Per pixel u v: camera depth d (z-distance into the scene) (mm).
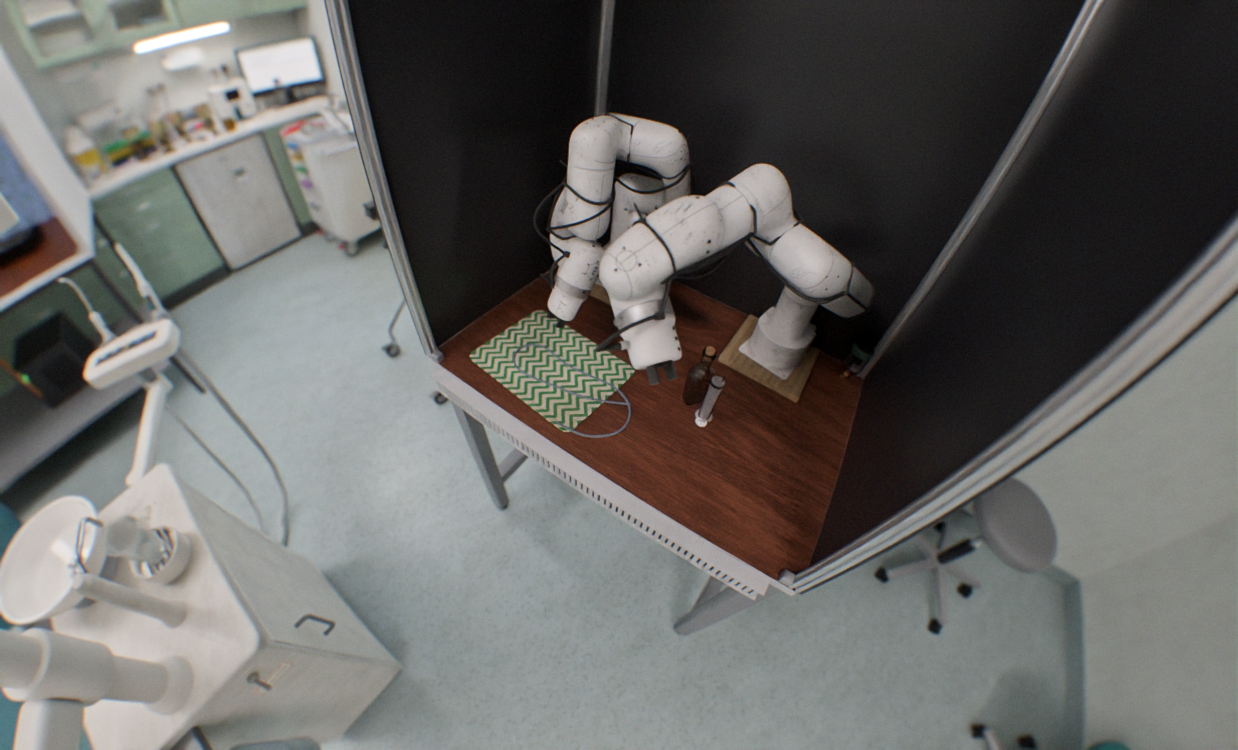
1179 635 753
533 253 957
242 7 1475
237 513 1228
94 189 1218
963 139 531
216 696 403
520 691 1045
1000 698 1065
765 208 492
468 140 628
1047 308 296
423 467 1496
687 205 447
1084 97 315
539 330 894
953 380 442
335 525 1284
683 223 444
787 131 693
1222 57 124
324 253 2378
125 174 1330
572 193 633
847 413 839
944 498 316
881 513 461
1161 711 675
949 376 459
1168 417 810
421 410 1669
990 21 403
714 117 750
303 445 1469
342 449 1489
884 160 629
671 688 1098
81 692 237
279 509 1276
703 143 800
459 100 567
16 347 977
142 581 462
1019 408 286
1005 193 490
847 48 544
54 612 326
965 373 418
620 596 1278
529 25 584
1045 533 954
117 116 1341
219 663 426
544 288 1002
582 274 733
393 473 1459
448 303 794
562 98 754
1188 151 156
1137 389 846
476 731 950
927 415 473
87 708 313
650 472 695
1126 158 226
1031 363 293
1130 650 901
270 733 558
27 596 334
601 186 622
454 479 1483
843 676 1141
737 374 878
